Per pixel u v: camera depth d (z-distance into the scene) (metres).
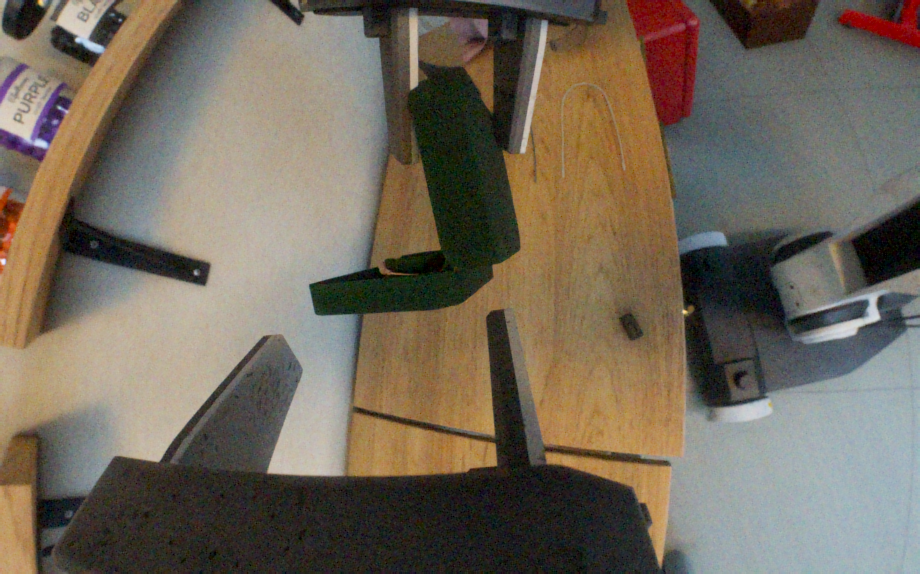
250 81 0.398
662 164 0.386
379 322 0.556
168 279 0.317
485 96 0.564
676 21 0.766
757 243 0.829
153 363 0.296
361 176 0.611
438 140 0.107
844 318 0.370
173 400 0.311
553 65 0.507
